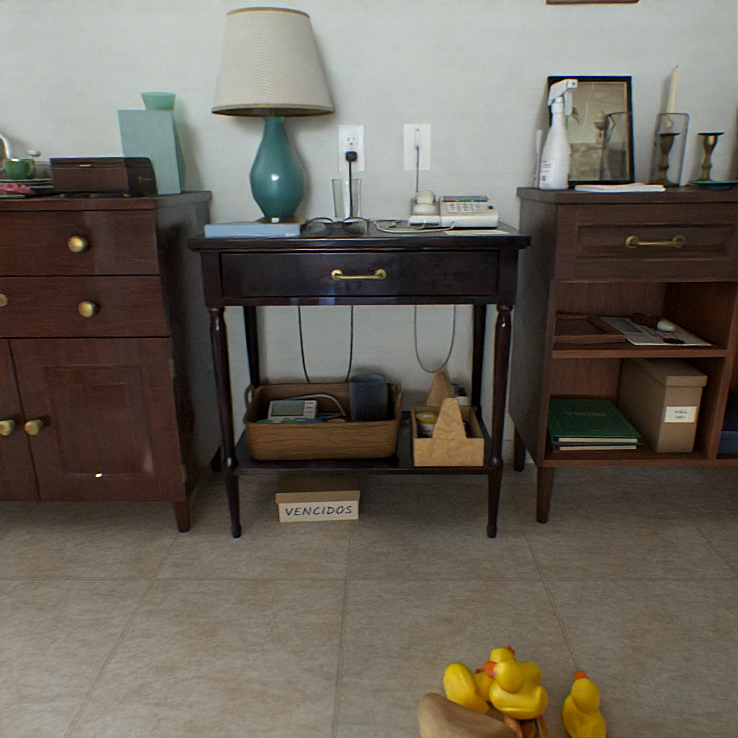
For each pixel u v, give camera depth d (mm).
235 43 1305
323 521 1571
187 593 1310
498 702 951
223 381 1374
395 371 1792
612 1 1477
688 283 1553
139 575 1370
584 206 1273
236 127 1596
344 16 1513
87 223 1261
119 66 1556
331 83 1560
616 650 1143
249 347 1692
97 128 1602
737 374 1755
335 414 1691
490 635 1183
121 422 1397
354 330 1757
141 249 1275
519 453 1793
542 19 1508
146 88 1571
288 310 1742
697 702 1031
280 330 1760
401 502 1656
